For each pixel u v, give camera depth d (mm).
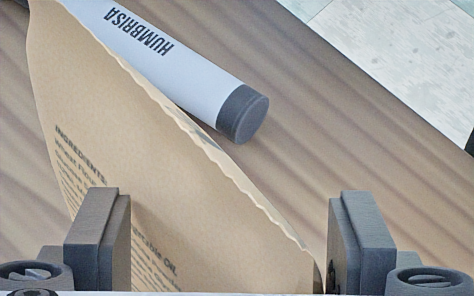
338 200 216
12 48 419
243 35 412
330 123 396
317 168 390
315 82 402
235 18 415
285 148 394
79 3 402
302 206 386
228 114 383
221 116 385
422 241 377
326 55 406
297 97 401
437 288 173
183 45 397
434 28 1280
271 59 407
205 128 400
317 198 386
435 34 1277
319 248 380
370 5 1299
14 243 390
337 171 389
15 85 413
